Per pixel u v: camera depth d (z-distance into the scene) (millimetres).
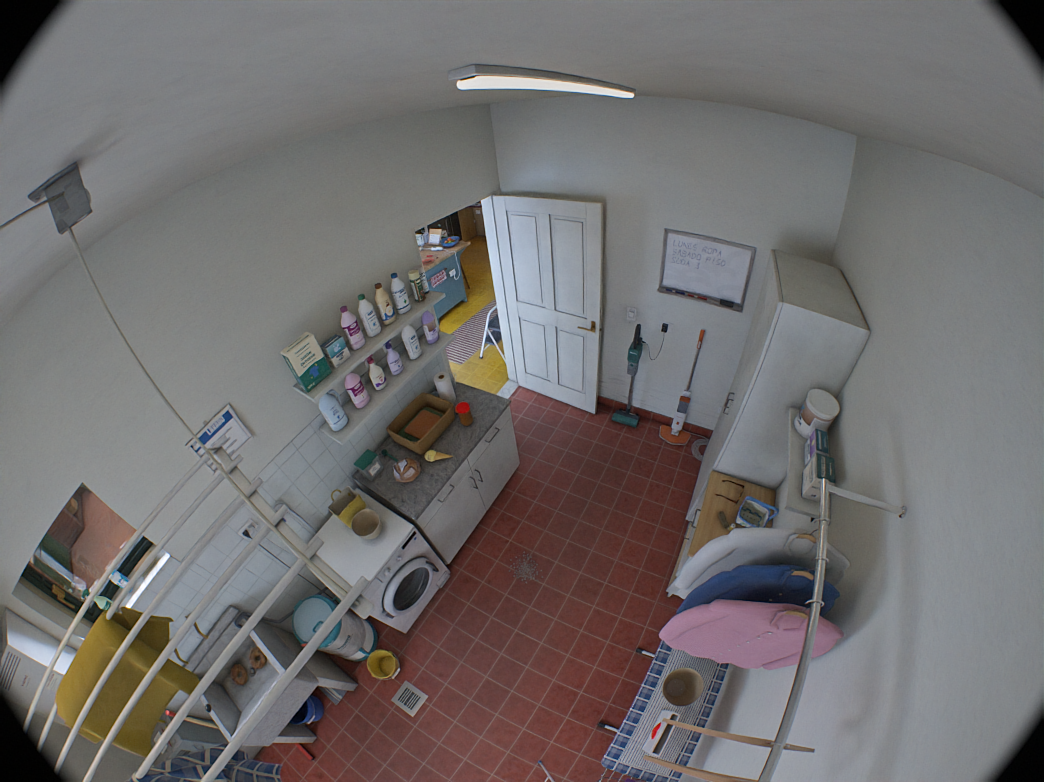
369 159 1602
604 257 2660
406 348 2195
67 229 126
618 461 3162
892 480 727
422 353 2292
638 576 2375
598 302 2750
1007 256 279
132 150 184
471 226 7686
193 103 183
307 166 1318
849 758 294
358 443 2181
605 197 2332
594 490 2970
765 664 884
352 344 1791
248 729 195
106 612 241
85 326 643
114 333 770
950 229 509
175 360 1054
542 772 1397
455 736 1600
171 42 69
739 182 1793
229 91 210
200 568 1245
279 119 510
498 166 2541
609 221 2442
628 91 1172
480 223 7698
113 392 805
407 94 780
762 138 1531
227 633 1345
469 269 6493
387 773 1350
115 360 795
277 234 1330
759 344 1584
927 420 613
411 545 1960
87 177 146
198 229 984
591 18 255
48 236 176
